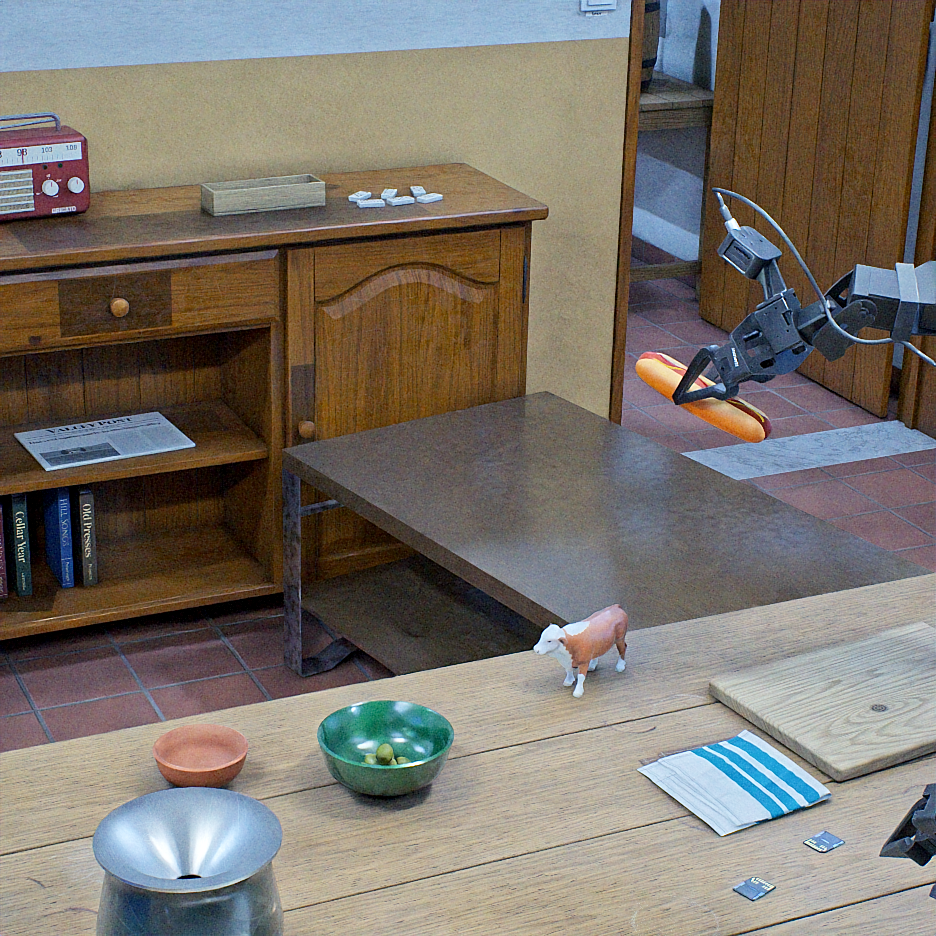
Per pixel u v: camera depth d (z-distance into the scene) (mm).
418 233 3708
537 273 4266
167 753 1905
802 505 4556
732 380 1859
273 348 3664
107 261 3434
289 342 3650
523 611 3054
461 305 3776
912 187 5109
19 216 3534
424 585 3728
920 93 4786
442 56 3998
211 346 3974
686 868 1784
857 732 1986
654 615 2989
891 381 5295
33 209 3538
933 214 4837
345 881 1753
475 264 3757
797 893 1752
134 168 3809
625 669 2138
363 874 1764
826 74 5108
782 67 5288
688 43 5997
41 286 3415
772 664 2118
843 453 4870
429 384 3807
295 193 3680
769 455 4845
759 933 1695
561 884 1756
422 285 3726
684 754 1963
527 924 1699
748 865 1791
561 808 1874
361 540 3866
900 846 1524
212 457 3725
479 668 2132
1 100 3658
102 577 3856
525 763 1949
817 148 5187
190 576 3869
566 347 4362
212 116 3838
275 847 1522
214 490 4088
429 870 1772
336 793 1889
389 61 3953
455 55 4009
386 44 3939
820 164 5184
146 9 3713
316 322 3663
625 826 1847
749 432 1935
